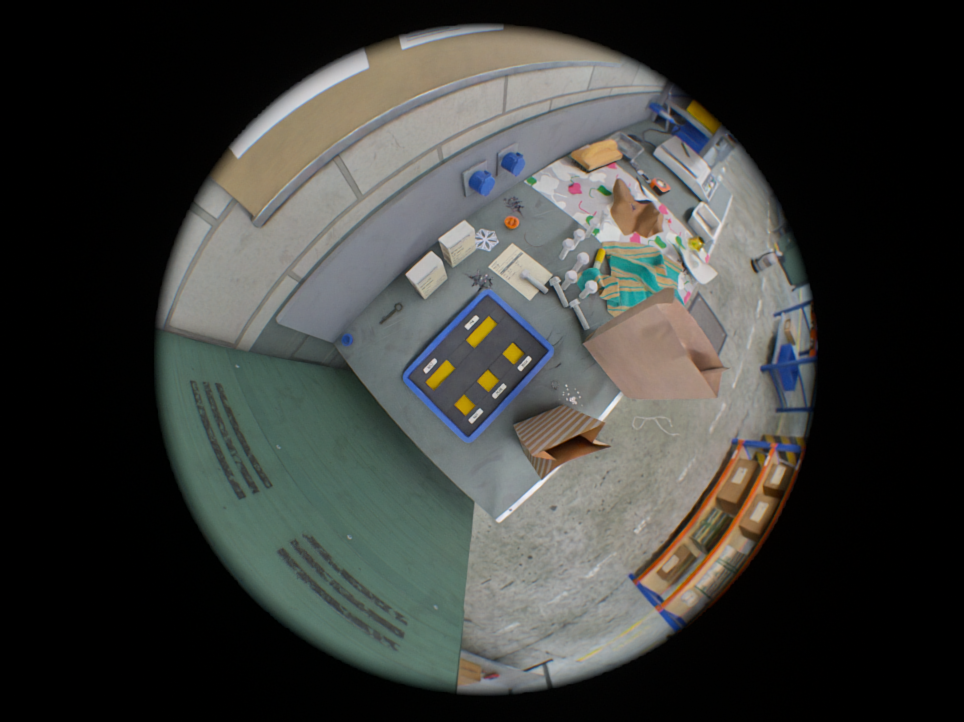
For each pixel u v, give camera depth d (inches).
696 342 14.85
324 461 16.24
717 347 61.95
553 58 10.87
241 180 6.37
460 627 10.78
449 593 13.78
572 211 28.03
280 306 16.58
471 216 27.89
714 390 12.54
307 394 20.89
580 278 26.82
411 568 13.80
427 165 17.45
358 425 25.70
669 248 27.67
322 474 14.90
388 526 16.24
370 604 8.49
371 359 25.89
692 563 42.78
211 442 7.43
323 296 19.55
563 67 12.94
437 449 24.84
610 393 25.48
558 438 16.72
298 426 16.40
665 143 26.79
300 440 15.45
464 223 23.30
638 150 29.79
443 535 20.95
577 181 28.77
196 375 8.56
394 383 25.60
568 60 11.48
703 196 27.79
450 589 14.31
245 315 13.62
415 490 24.59
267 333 17.05
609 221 27.95
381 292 26.76
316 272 17.20
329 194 12.97
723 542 34.13
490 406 24.54
